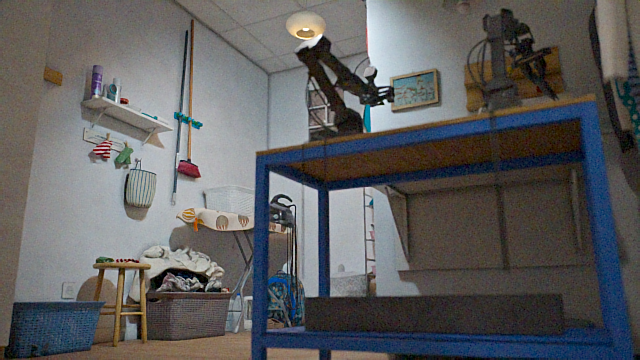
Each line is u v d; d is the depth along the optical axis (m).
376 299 1.417
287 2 3.929
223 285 4.090
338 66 1.664
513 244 2.122
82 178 2.957
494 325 1.260
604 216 1.124
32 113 2.189
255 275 1.522
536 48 2.271
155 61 3.641
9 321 1.998
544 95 2.042
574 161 1.589
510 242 2.129
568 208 2.060
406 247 2.296
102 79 3.175
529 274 2.086
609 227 1.115
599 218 1.127
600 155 1.153
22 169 2.119
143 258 3.203
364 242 3.985
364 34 4.418
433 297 1.344
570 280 2.016
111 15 3.302
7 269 2.014
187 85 3.948
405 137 1.390
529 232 2.105
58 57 2.896
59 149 2.837
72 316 2.378
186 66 3.962
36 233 2.654
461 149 1.567
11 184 2.068
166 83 3.725
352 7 4.006
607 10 1.432
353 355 2.166
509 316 1.248
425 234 2.294
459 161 1.705
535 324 1.218
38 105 2.219
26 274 2.579
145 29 3.582
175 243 3.625
